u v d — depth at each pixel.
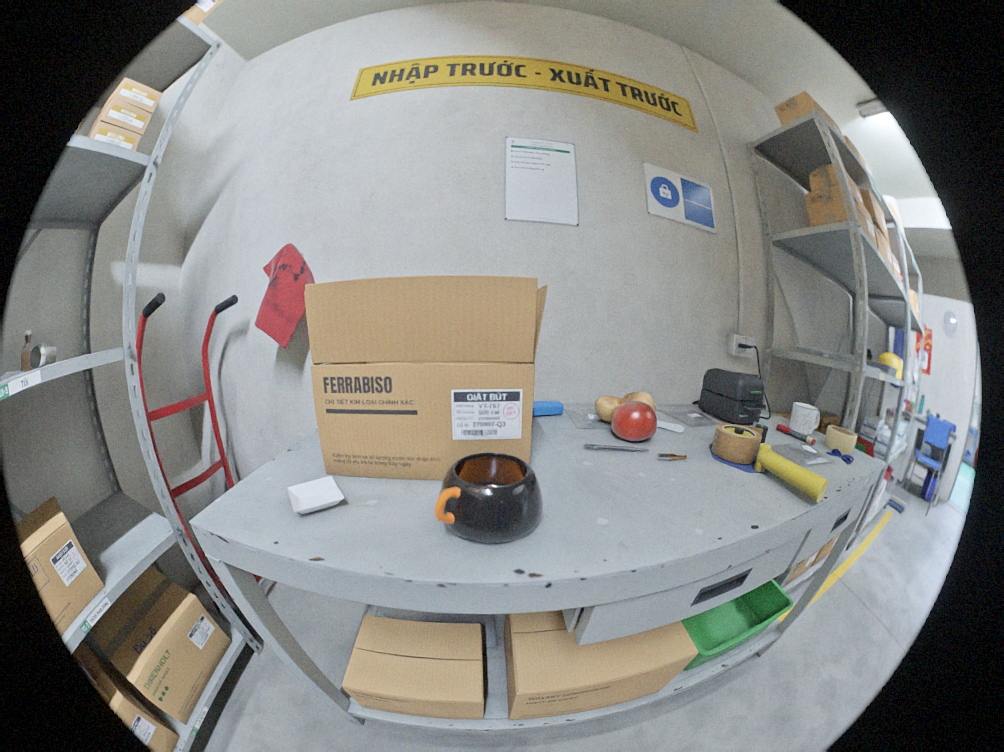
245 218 0.674
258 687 0.391
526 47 0.536
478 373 0.362
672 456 0.441
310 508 0.281
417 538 0.273
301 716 0.359
